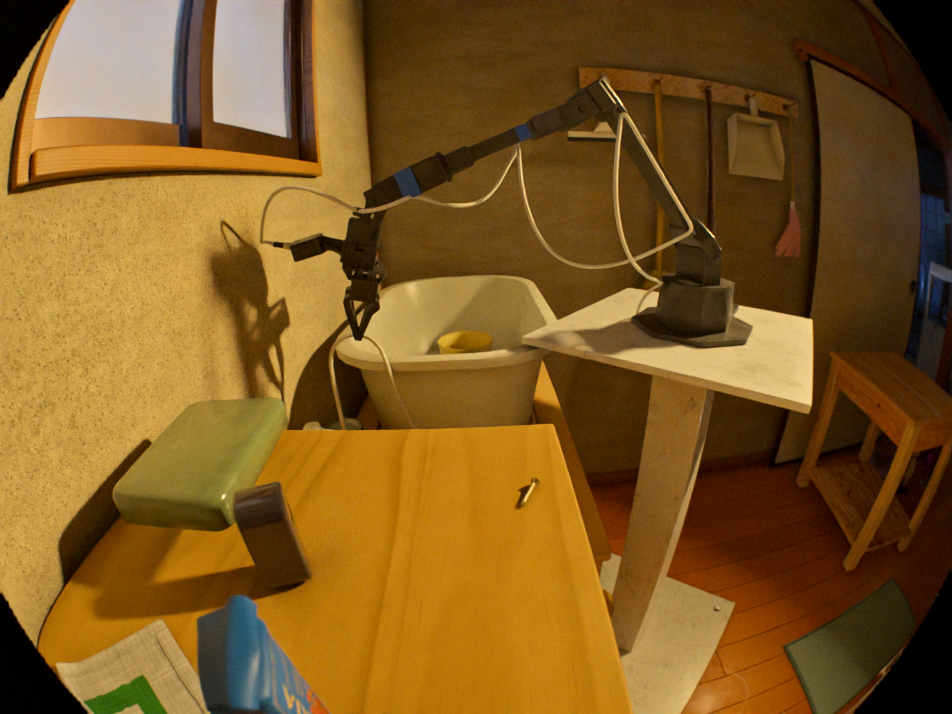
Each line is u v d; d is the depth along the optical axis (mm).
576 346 618
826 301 1320
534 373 761
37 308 202
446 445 377
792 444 1547
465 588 227
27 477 174
